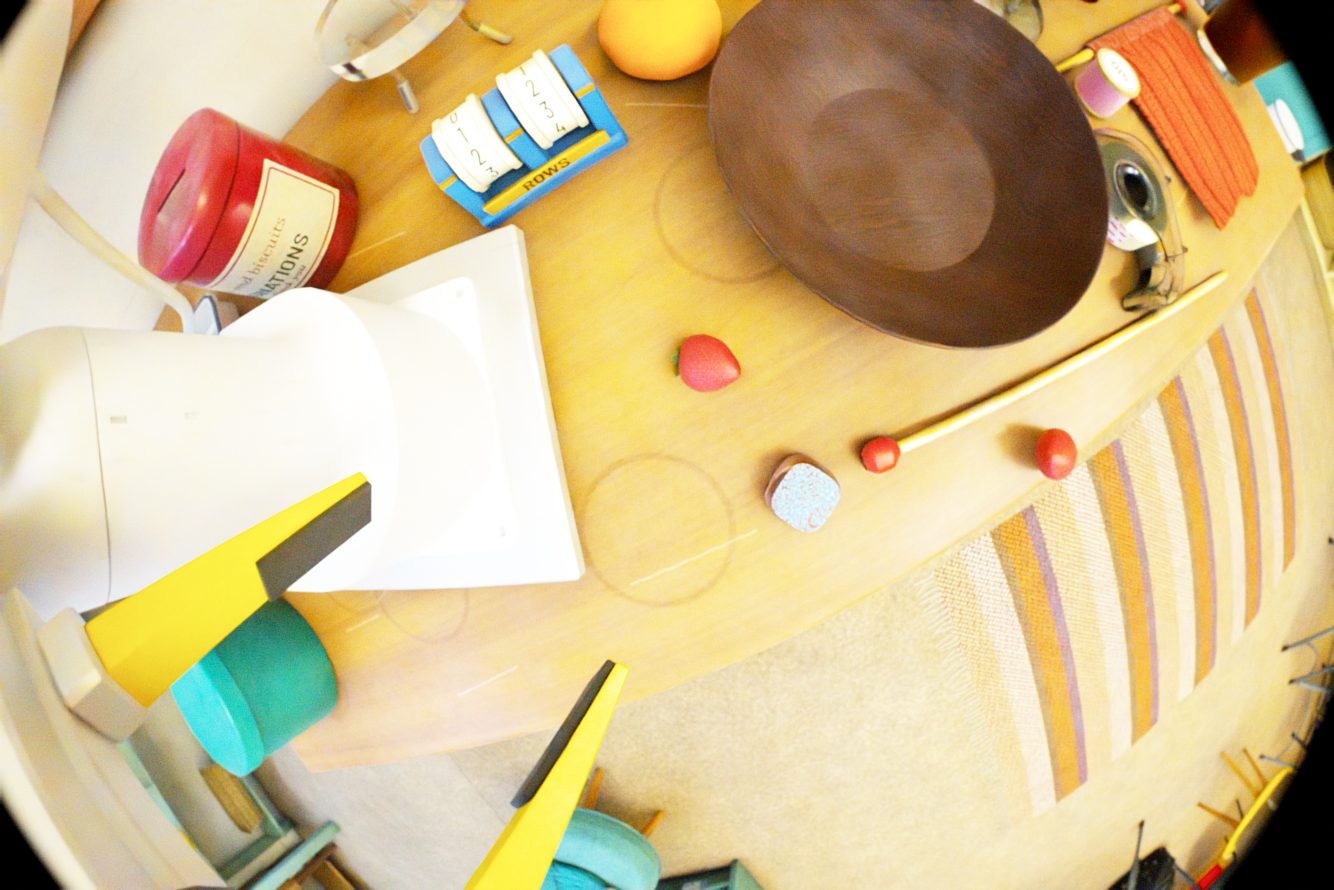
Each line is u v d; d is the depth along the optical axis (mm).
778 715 992
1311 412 511
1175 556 736
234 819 1232
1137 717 748
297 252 224
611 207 228
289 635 265
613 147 219
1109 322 175
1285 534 565
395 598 266
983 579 880
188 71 178
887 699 937
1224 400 676
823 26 173
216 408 106
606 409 233
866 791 949
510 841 54
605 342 231
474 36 241
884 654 937
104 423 68
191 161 151
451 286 228
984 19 140
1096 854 739
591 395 234
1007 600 866
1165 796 670
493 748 1160
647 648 234
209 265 178
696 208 219
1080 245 145
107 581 69
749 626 223
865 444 209
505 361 229
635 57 188
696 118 217
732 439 221
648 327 227
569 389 236
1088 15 152
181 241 152
